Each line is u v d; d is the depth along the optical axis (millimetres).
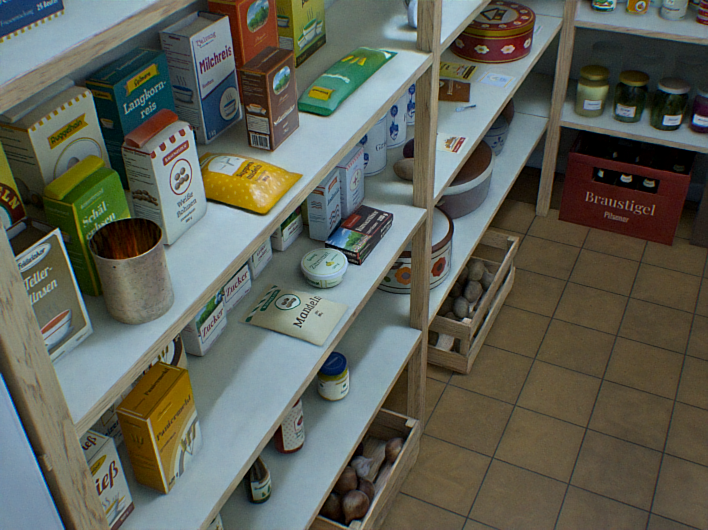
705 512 1978
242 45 1285
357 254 1549
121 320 921
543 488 2043
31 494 755
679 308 2570
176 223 1031
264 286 1522
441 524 1967
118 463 1074
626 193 2788
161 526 1115
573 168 2823
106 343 898
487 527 1958
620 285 2667
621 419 2216
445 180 1802
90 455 1027
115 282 886
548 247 2839
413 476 2081
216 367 1356
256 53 1331
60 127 945
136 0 756
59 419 779
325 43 1544
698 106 2604
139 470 1144
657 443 2148
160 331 911
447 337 2459
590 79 2671
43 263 815
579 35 2896
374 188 1782
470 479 2070
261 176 1121
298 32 1432
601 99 2711
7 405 706
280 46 1445
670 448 2134
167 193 998
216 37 1191
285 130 1244
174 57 1173
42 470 802
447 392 2308
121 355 882
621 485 2045
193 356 1378
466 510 1997
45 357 739
